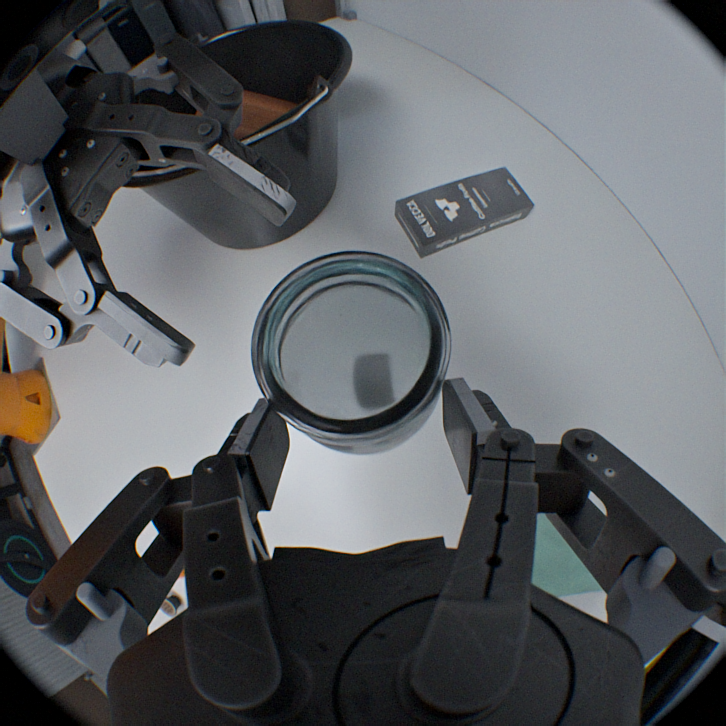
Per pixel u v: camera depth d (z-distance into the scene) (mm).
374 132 490
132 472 413
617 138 367
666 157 302
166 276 461
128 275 467
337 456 410
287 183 108
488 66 468
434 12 423
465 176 469
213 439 418
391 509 396
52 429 427
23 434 368
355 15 566
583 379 412
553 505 71
